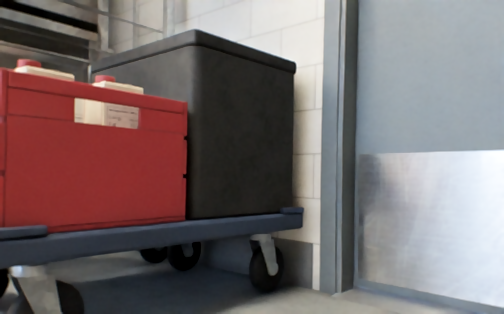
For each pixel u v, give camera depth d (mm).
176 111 717
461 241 819
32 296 579
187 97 757
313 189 977
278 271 959
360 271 953
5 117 531
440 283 842
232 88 810
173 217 714
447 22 847
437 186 849
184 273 1105
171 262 1103
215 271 1131
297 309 824
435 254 849
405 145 894
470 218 809
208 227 746
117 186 637
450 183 834
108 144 626
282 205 917
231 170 809
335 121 939
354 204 967
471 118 814
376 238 929
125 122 703
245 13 1132
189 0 1283
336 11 946
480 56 806
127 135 649
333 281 933
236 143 818
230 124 807
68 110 584
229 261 1142
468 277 810
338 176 935
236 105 818
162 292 928
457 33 834
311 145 983
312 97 985
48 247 552
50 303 596
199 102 755
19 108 539
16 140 536
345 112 939
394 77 914
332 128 943
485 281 791
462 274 816
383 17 934
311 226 978
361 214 954
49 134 566
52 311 596
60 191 576
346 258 942
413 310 825
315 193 973
